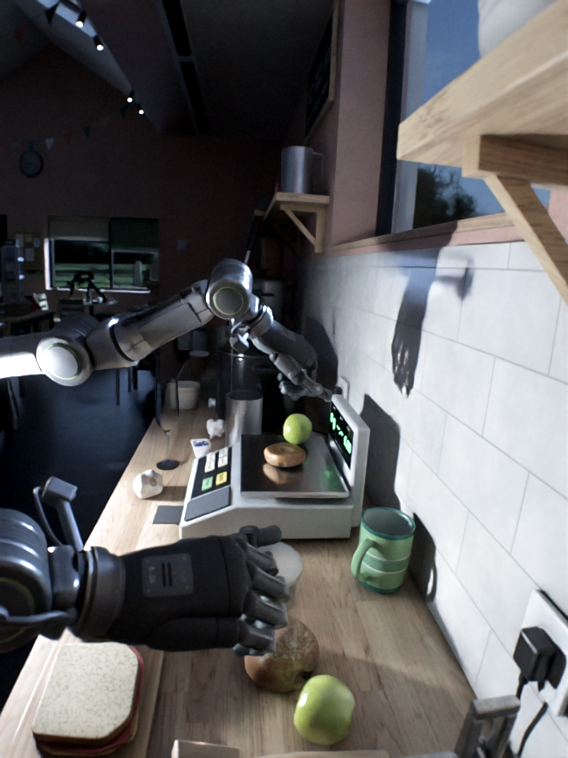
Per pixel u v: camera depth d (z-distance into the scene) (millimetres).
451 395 634
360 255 1131
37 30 6252
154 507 925
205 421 1452
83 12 3582
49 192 7319
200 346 2202
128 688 459
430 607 670
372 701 513
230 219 3566
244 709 496
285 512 808
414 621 648
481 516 543
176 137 3380
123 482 1021
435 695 520
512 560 473
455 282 629
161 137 3370
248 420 1185
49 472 2979
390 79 1393
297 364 764
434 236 720
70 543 358
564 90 183
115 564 326
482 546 536
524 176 273
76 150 7198
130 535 823
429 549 686
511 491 483
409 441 783
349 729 475
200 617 335
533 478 446
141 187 7447
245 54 1983
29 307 4754
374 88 1432
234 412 1183
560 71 166
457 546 599
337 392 1228
